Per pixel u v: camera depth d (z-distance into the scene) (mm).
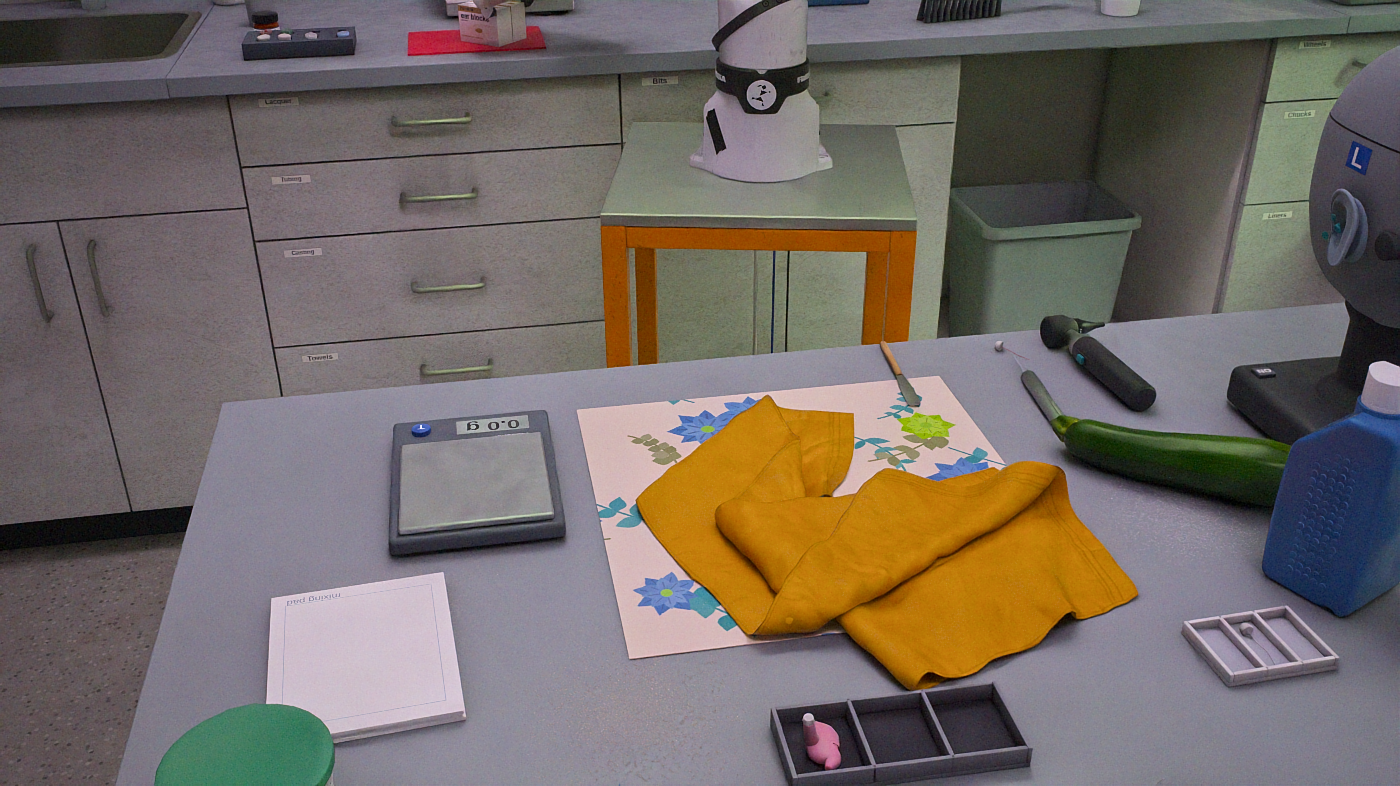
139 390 2281
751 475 1043
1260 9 2364
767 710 811
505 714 810
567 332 2375
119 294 2193
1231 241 2558
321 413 1150
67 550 2459
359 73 2054
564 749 783
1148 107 2800
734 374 1209
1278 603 901
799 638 872
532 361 2390
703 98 2213
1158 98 2756
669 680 836
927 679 832
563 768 769
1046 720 801
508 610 901
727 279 2382
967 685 807
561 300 2343
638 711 811
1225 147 2530
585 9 2412
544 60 2096
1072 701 816
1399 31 2388
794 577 889
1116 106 2937
